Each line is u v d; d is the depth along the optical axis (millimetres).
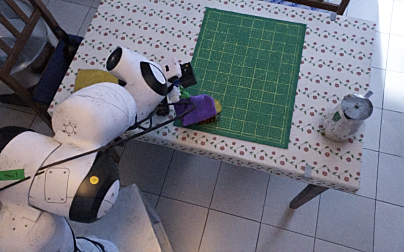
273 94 1374
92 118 560
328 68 1425
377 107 2206
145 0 1565
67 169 527
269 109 1348
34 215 545
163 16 1531
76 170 530
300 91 1383
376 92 2248
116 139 1978
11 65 1590
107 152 566
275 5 1555
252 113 1341
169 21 1520
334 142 1297
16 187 523
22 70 1748
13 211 546
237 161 1304
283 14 1535
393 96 2236
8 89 1813
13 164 520
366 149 2094
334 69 1423
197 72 1415
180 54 1453
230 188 1997
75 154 546
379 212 1949
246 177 2023
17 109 2196
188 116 1210
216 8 1549
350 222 1926
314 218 1933
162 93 879
